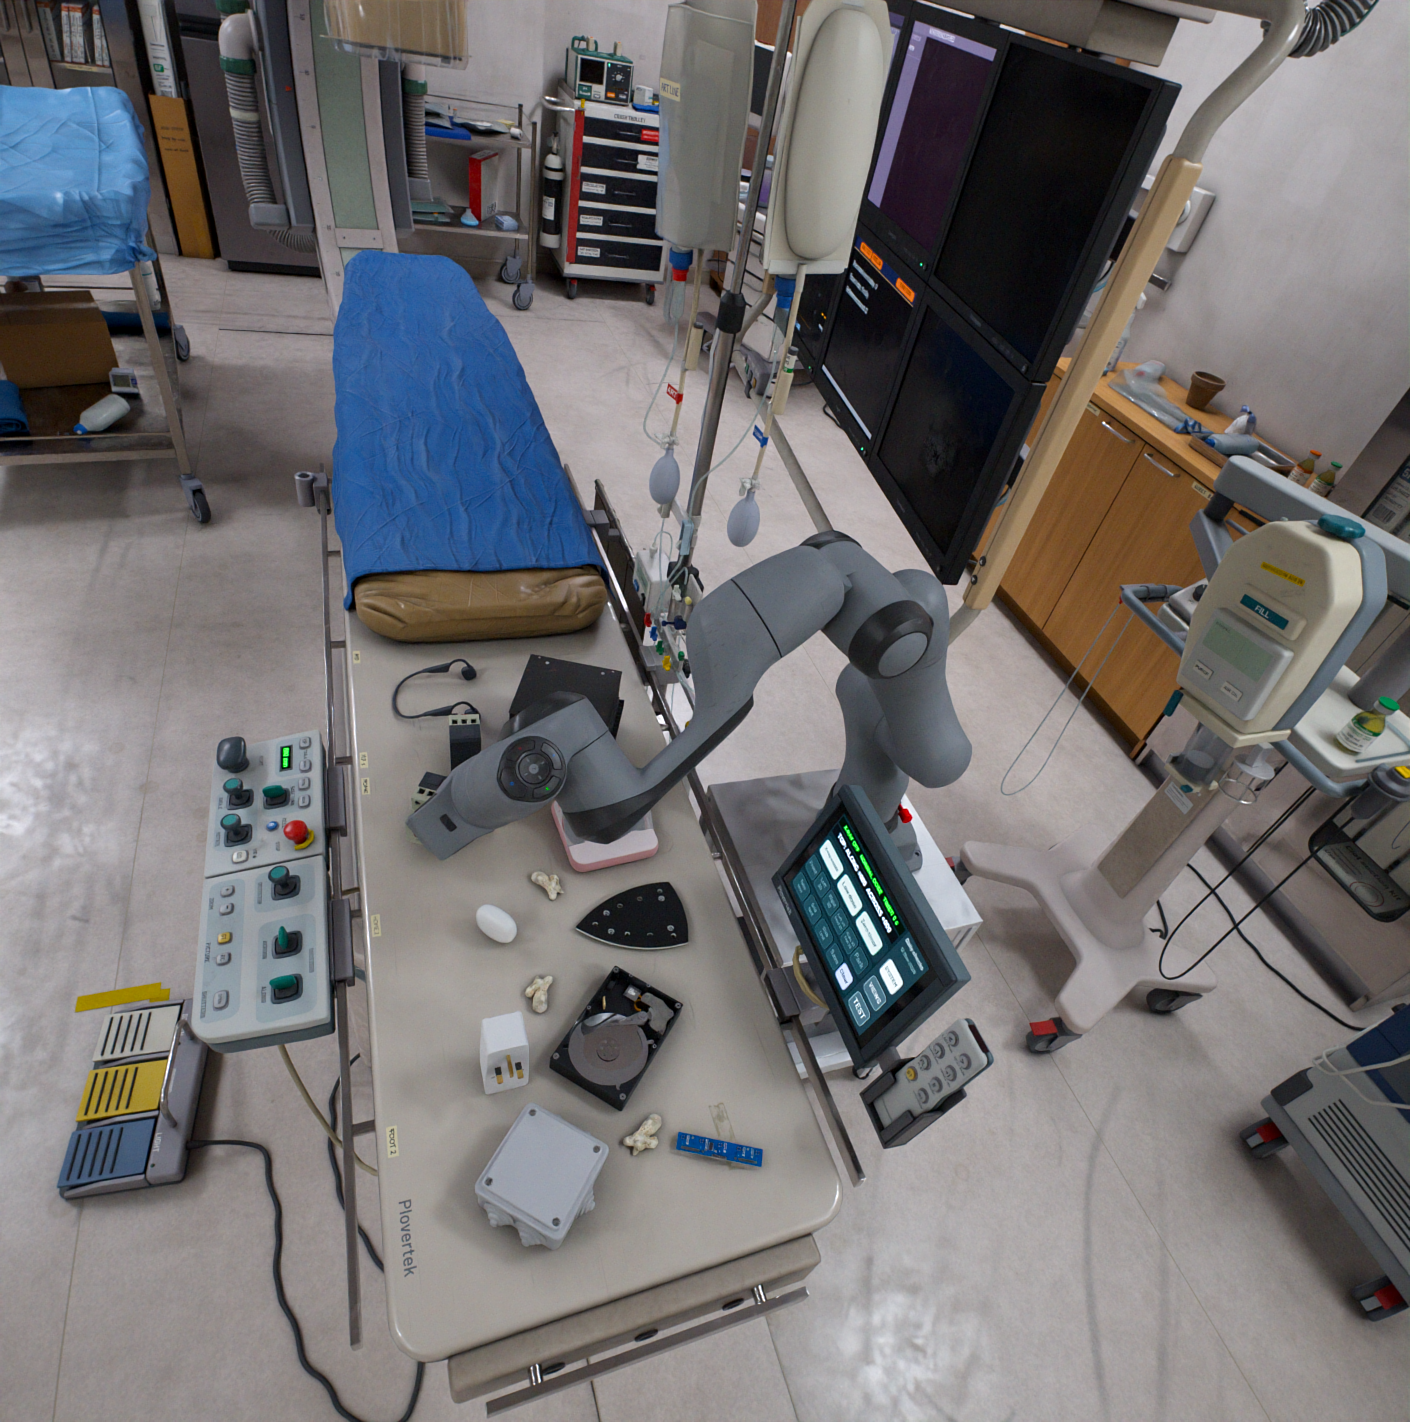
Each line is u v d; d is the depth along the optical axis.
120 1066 1.631
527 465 1.874
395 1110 0.954
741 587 0.951
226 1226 1.513
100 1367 1.347
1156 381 3.120
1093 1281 1.708
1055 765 2.843
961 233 1.464
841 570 1.019
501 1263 0.867
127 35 3.926
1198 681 1.423
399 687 1.423
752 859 1.507
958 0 1.518
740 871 1.509
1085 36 1.195
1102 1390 1.575
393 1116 0.949
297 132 2.874
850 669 1.348
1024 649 3.312
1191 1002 2.246
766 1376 1.499
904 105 1.662
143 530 2.869
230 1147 1.603
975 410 1.425
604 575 1.712
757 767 2.583
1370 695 1.605
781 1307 0.909
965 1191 1.790
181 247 4.581
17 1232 1.452
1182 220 3.000
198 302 4.233
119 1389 1.333
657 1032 1.051
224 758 1.219
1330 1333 1.716
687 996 1.119
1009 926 2.320
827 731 2.758
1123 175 1.092
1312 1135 1.805
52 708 2.265
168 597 2.654
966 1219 1.750
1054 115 1.221
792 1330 1.555
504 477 1.815
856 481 4.096
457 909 1.150
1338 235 2.592
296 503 3.139
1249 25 2.770
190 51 3.905
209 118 4.093
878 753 1.381
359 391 1.980
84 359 2.934
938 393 1.542
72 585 2.616
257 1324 1.423
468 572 1.565
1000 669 3.185
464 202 4.892
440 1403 1.393
